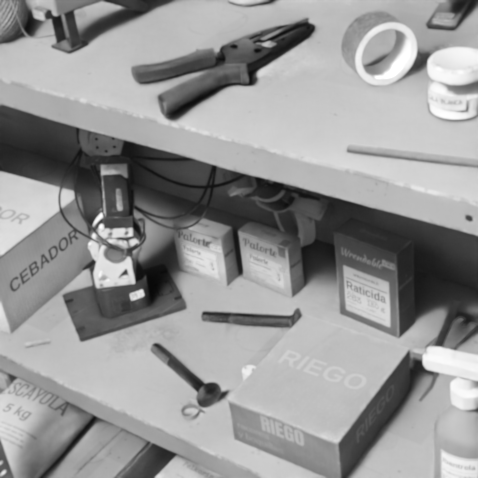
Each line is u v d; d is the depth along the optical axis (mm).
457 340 1558
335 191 1037
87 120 1210
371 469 1389
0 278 1653
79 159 1596
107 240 1625
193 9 1377
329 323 1520
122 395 1559
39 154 2185
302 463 1398
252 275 1739
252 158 1082
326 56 1220
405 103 1107
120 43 1314
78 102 1203
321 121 1096
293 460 1406
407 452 1406
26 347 1669
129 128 1173
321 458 1369
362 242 1535
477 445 1262
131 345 1649
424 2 1314
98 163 1546
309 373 1439
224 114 1132
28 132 2212
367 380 1415
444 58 1055
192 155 1134
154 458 1954
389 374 1420
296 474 1396
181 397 1541
